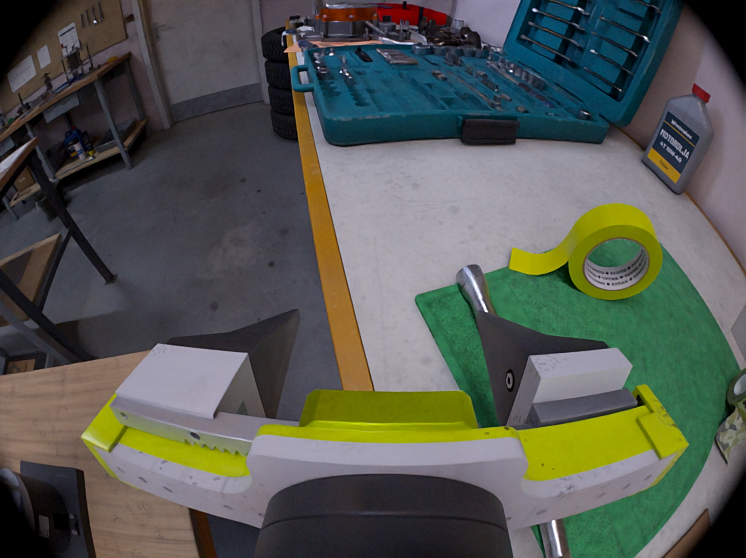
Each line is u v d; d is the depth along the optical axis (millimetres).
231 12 1871
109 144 1893
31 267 853
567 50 536
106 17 1325
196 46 2010
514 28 645
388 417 58
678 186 400
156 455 66
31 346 1077
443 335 245
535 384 84
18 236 1640
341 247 302
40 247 924
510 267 286
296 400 1081
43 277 843
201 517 237
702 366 210
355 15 792
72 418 250
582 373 80
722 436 156
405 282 279
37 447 211
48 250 911
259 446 53
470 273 253
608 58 425
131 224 1635
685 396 194
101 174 2054
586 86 498
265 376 109
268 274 1414
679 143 363
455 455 50
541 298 266
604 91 465
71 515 162
